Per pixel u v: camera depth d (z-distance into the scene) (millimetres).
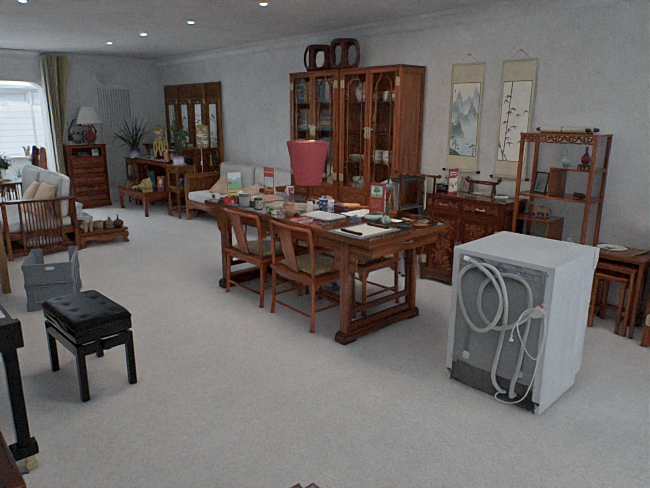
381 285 4714
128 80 9526
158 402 3026
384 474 2434
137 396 3088
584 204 4358
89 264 5732
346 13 5065
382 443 2661
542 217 4472
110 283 5105
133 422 2830
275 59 7114
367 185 5652
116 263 5775
